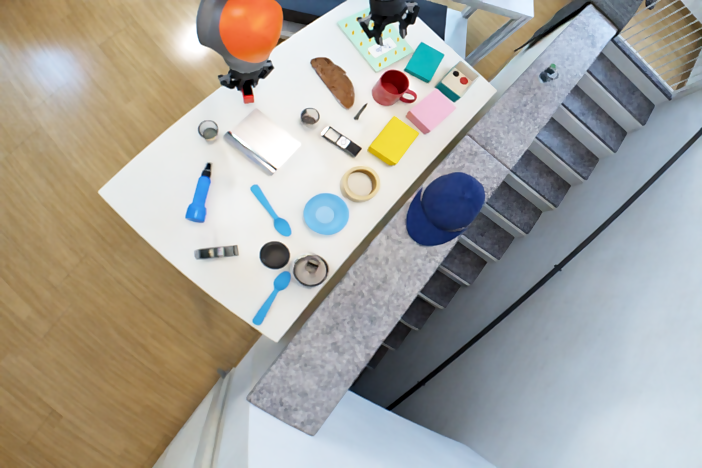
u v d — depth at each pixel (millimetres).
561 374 1645
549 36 1933
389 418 1301
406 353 2717
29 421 478
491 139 1247
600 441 1219
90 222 915
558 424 1398
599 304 1902
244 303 725
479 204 1055
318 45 1062
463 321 2601
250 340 1145
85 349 735
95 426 631
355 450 719
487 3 1498
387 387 2452
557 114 3124
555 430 1377
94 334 780
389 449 881
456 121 1261
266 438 493
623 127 3322
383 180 1055
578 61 1601
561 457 1241
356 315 829
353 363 775
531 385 1692
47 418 528
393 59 1187
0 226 664
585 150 3248
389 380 2522
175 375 912
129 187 643
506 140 1278
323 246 894
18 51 842
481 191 1078
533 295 2338
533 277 2510
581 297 2037
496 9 1544
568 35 1620
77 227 875
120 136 1082
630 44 3191
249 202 819
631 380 1394
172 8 1338
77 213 890
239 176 823
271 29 645
